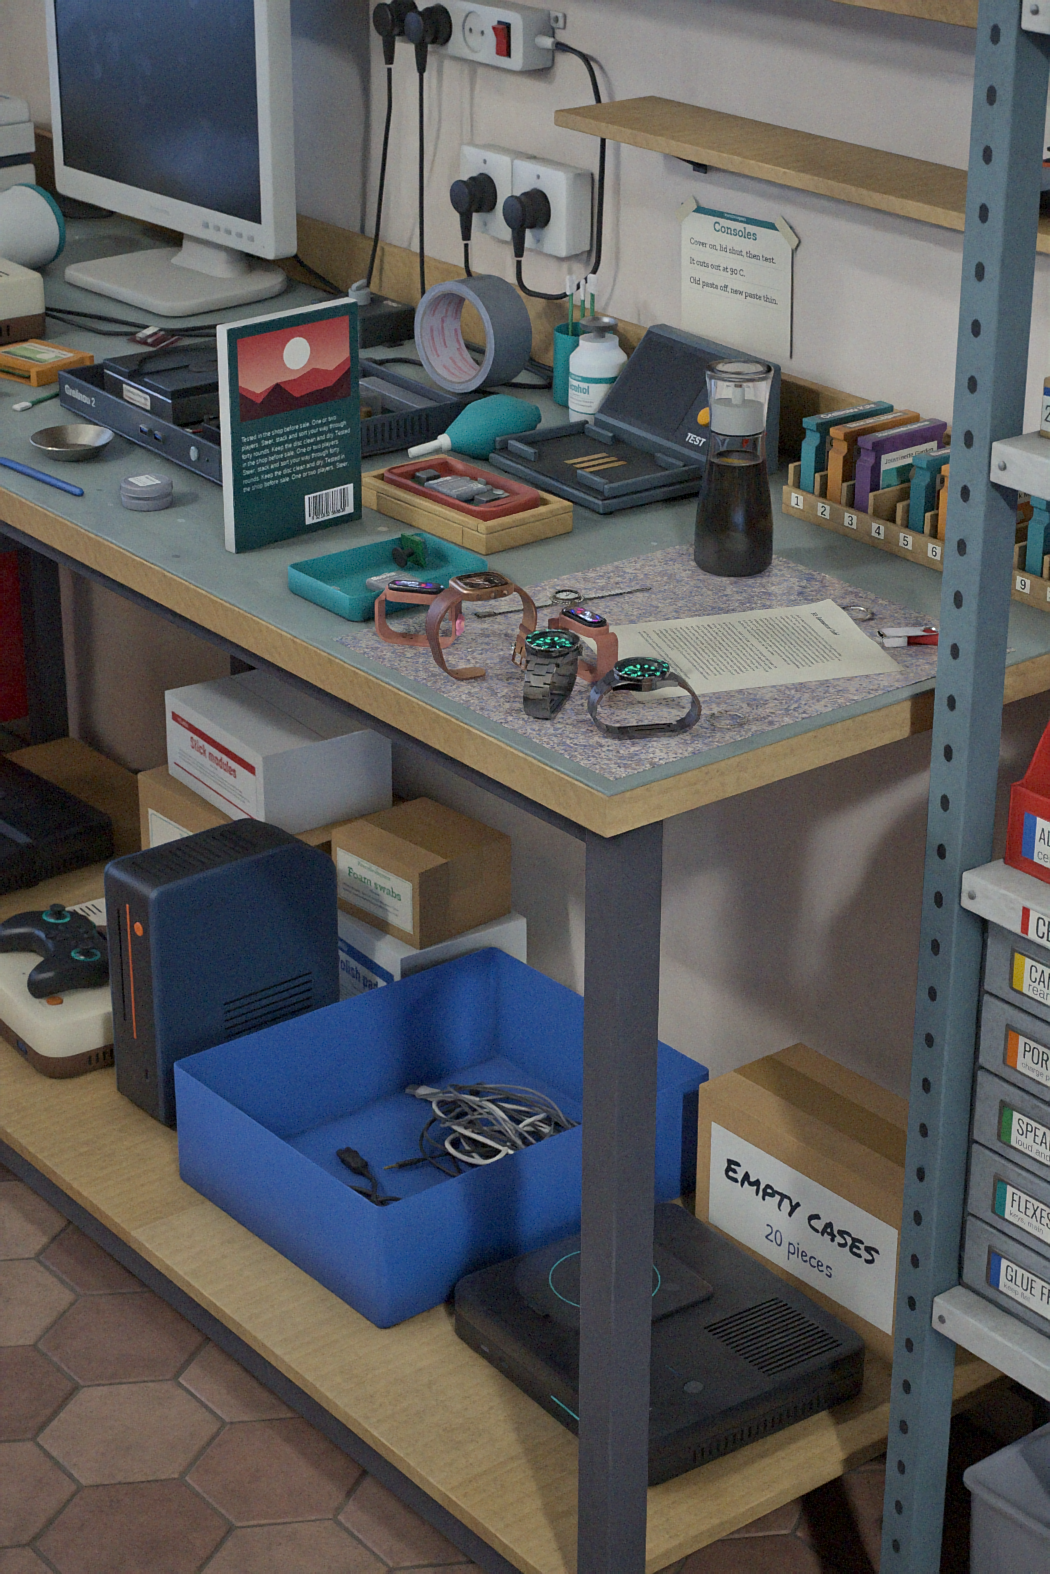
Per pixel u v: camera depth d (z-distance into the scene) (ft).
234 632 7.674
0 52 12.188
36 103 12.061
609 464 8.517
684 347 8.685
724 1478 8.190
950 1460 9.176
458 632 7.326
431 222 10.106
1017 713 8.459
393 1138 9.834
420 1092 10.045
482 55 9.432
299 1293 9.010
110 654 12.736
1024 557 7.682
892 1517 7.785
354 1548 8.779
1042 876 6.908
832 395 8.583
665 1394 8.253
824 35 8.394
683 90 8.929
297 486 8.057
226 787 10.571
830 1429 8.396
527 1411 8.468
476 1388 8.569
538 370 9.560
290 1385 8.766
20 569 12.652
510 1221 9.030
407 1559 8.732
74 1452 9.197
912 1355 7.548
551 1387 8.385
